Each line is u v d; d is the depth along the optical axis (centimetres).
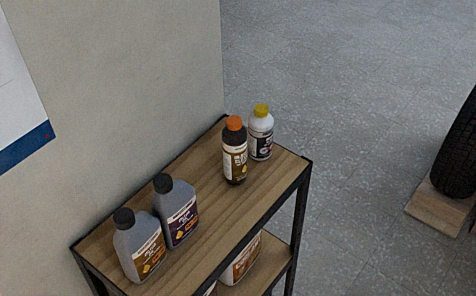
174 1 99.9
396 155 259.0
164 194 94.9
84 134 96.4
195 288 101.7
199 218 113.8
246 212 114.8
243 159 113.8
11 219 91.1
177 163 125.6
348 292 205.6
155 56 103.0
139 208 115.9
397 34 336.5
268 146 122.2
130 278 101.5
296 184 123.4
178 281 102.8
